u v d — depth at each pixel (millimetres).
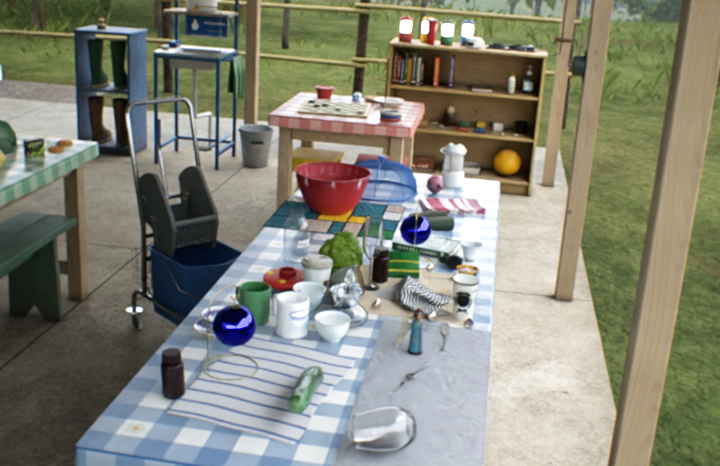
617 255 5507
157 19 14130
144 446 1781
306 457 1781
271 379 2080
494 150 6823
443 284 2719
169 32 9426
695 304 4809
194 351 2193
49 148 3953
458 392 2075
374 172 3541
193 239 3865
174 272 3739
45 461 3002
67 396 3422
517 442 3310
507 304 4574
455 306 2461
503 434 3359
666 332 2219
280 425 1889
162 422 1872
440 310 2513
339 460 1776
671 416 3623
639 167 7797
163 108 8815
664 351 2234
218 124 6628
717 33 2001
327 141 5117
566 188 6843
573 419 3496
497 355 4002
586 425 3457
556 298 4664
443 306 2557
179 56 6524
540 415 3511
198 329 2277
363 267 2816
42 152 3882
